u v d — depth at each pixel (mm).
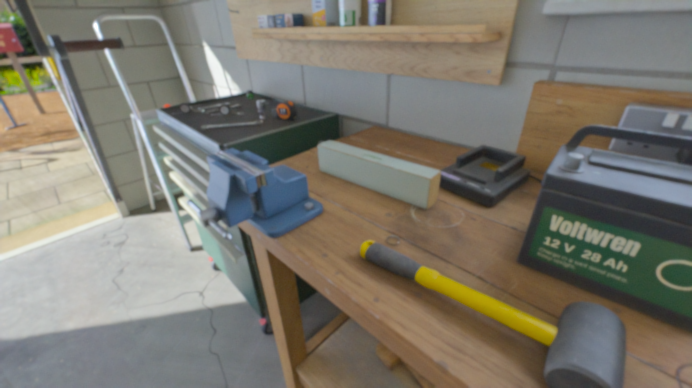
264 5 1235
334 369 993
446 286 389
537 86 652
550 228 404
